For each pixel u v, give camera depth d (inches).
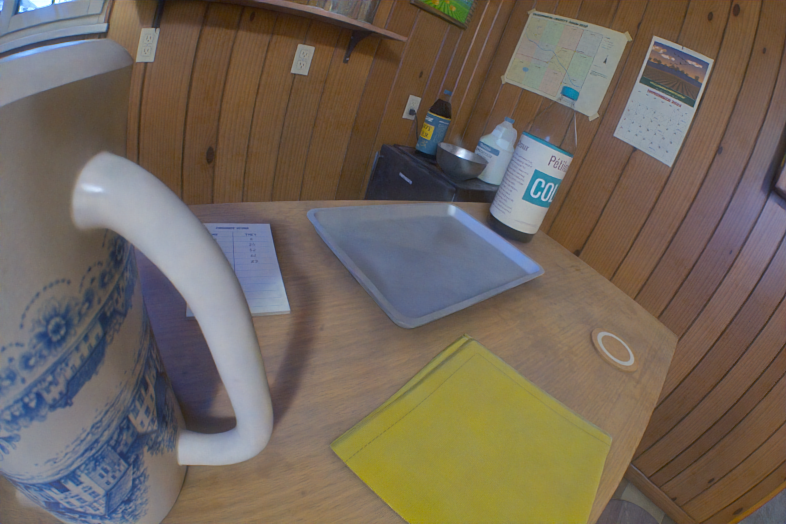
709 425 36.72
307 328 10.93
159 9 20.95
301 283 12.78
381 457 7.80
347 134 52.88
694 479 37.07
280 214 16.61
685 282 40.94
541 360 14.00
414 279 15.79
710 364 37.67
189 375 7.28
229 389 4.09
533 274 19.33
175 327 8.28
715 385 36.92
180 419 5.49
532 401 11.54
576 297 20.83
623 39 42.12
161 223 2.57
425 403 10.00
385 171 56.14
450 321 14.27
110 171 2.09
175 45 26.50
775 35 22.46
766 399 29.59
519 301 17.81
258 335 9.74
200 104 33.80
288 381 8.82
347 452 7.48
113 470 2.43
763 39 24.43
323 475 6.80
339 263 14.95
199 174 39.18
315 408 8.44
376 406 9.33
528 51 55.66
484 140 55.17
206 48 29.82
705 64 33.22
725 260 35.99
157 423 3.99
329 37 40.41
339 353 10.58
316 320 11.43
